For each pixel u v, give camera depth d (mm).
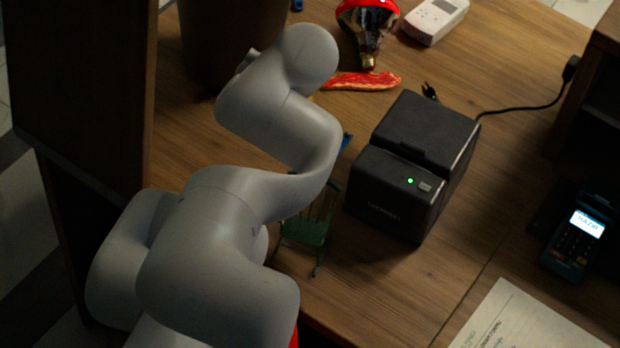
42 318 2094
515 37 1734
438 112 1413
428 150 1363
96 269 931
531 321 1344
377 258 1394
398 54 1675
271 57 955
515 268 1402
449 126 1397
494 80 1654
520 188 1501
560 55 1714
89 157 1384
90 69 1251
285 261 1378
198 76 1576
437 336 1318
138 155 1301
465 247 1419
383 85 1609
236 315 747
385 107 1590
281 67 957
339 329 1313
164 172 1464
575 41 1744
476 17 1760
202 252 764
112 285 922
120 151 1323
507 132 1577
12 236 2227
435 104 1423
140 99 1221
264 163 1491
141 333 869
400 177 1342
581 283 1393
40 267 2179
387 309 1340
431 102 1425
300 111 949
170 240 774
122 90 1234
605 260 1406
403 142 1356
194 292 746
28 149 2402
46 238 2233
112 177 1377
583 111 1526
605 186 1430
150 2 1101
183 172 1467
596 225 1415
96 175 1402
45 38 1274
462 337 1319
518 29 1749
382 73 1628
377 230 1427
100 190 1415
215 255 768
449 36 1718
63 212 1712
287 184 875
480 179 1507
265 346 747
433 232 1432
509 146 1557
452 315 1342
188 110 1550
